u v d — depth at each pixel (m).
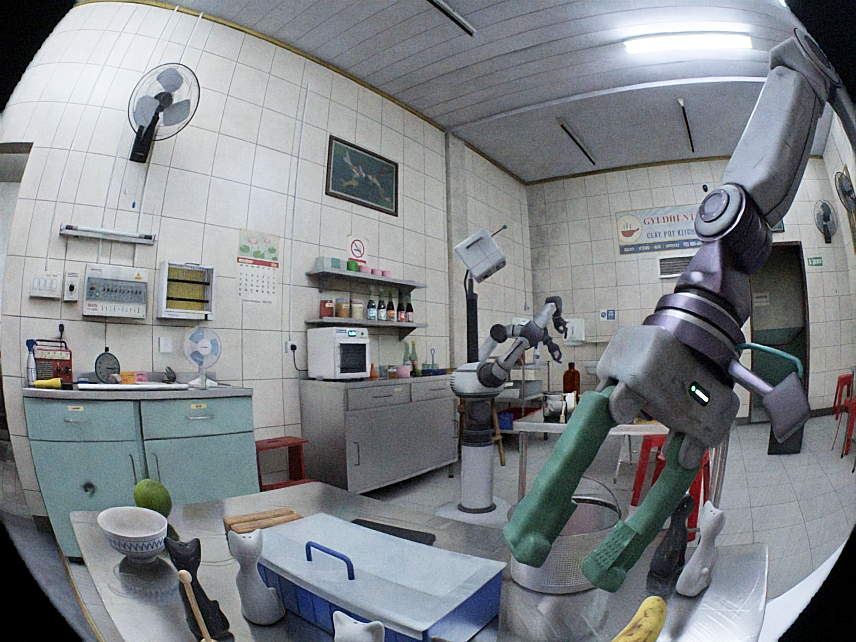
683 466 0.210
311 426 2.753
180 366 2.161
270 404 2.649
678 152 4.480
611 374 0.214
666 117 3.702
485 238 2.024
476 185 4.886
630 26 2.378
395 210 3.715
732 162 0.227
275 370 2.703
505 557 0.530
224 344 2.413
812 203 3.454
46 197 1.408
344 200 3.261
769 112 0.194
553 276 5.752
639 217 5.050
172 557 0.288
